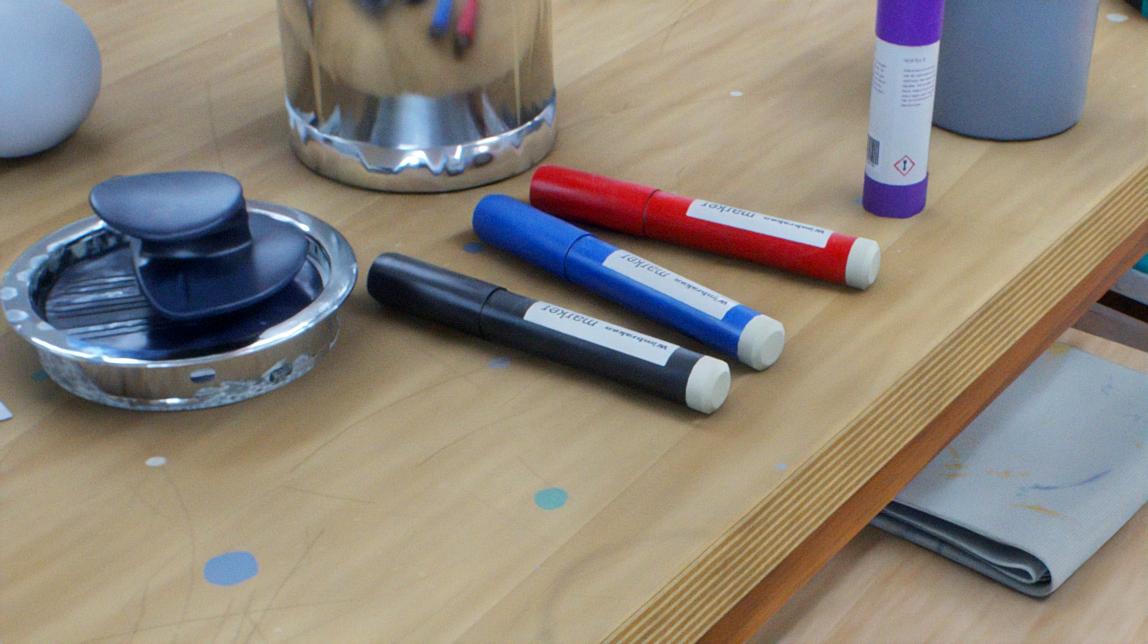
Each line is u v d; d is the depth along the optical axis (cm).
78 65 71.6
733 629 73.8
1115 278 100.6
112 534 54.2
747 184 74.3
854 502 80.0
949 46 77.0
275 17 86.4
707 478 57.7
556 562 54.0
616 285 65.0
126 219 59.0
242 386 59.8
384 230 69.9
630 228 69.6
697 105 80.3
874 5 90.6
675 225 68.8
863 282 67.1
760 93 81.6
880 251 70.2
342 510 55.6
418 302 63.6
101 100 78.3
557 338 61.6
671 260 69.0
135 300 62.0
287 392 60.7
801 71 83.7
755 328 62.0
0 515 54.7
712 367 59.7
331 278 62.3
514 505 56.1
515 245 67.4
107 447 57.7
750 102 80.8
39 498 55.5
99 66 73.4
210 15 86.3
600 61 83.7
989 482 159.9
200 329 60.6
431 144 71.3
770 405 61.2
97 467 56.9
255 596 52.2
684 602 54.9
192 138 75.7
